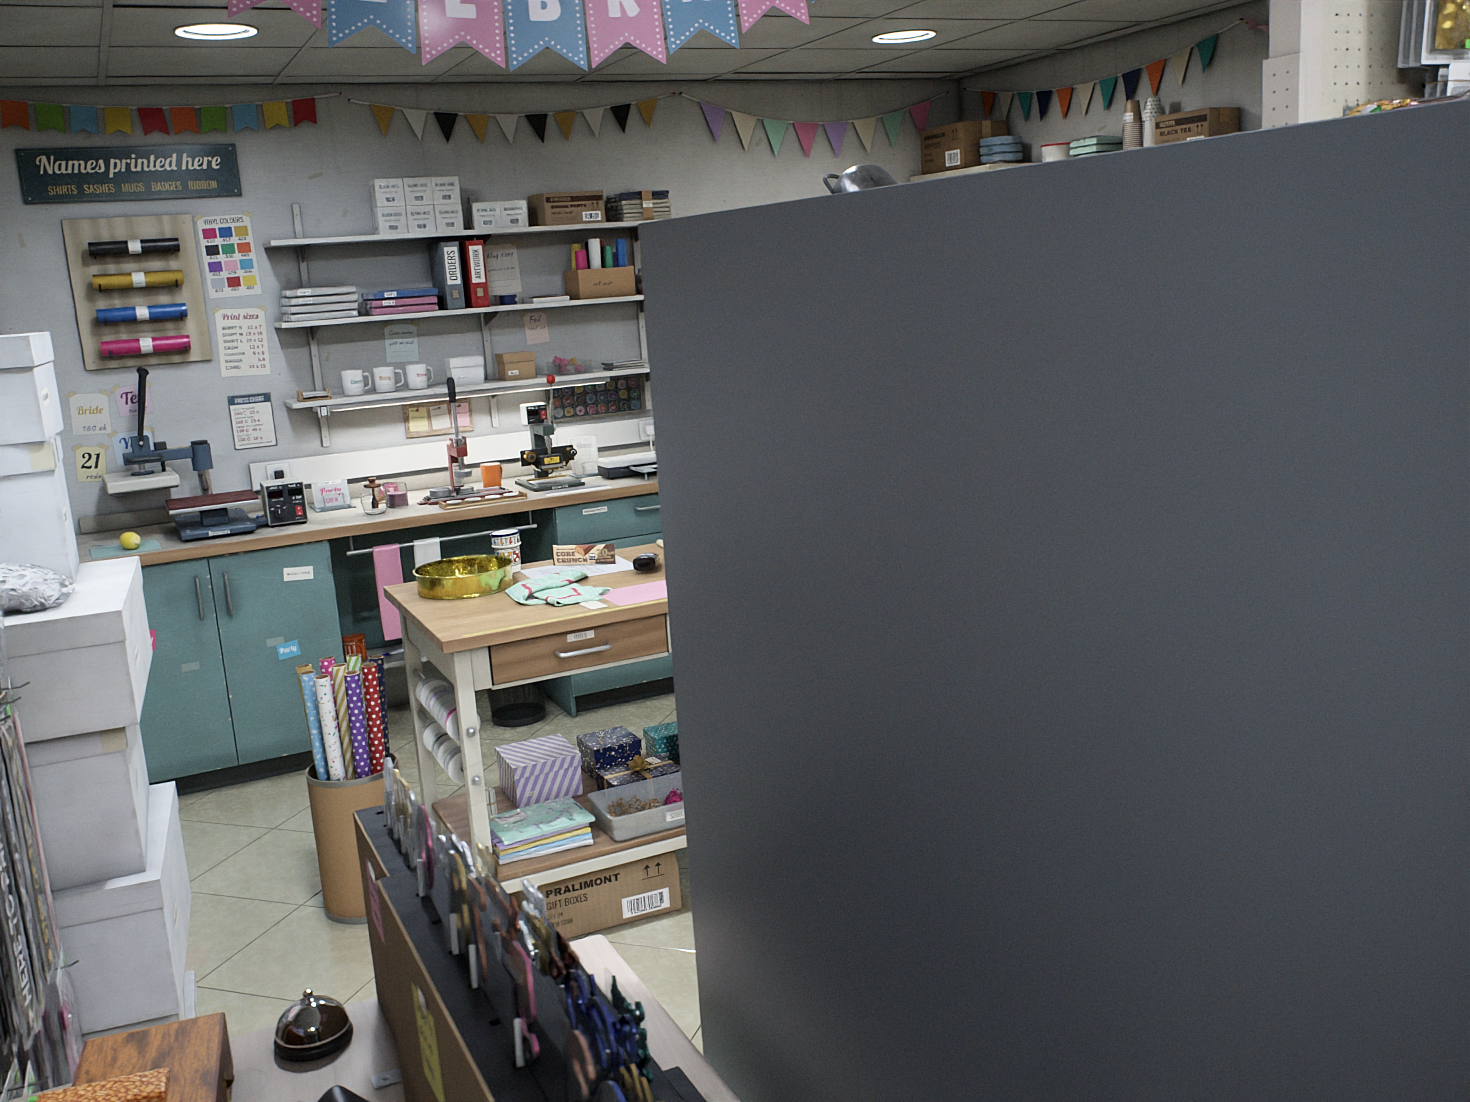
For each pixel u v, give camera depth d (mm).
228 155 5020
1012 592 884
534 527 5162
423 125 5299
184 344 4983
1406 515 611
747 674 1275
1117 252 751
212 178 5009
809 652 1155
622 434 5841
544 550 5335
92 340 4917
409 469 5469
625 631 3380
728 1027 1455
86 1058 1368
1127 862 821
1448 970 627
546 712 5413
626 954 3450
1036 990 928
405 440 5478
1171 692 765
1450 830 615
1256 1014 743
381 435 5433
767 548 1197
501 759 3859
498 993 924
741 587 1258
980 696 935
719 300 1209
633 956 3437
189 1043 1382
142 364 5001
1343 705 659
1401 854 641
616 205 5546
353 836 3665
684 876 3869
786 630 1188
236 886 4009
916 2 4302
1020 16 4703
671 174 5786
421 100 5295
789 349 1106
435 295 5378
